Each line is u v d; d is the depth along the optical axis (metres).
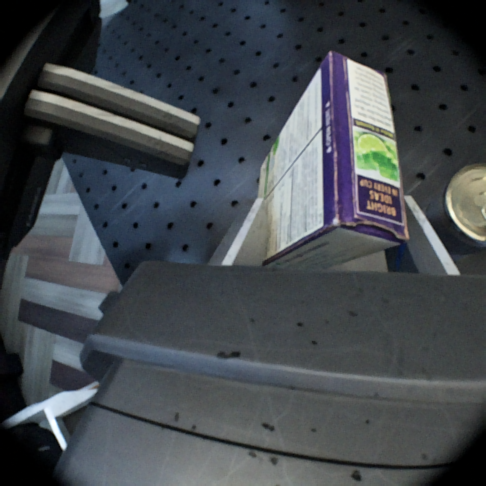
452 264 0.063
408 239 0.076
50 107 0.080
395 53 0.369
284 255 0.106
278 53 0.437
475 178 0.212
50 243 1.672
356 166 0.077
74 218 1.638
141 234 0.447
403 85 0.356
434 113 0.334
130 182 0.480
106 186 0.499
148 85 0.524
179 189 0.441
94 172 0.520
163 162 0.102
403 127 0.345
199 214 0.419
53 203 1.747
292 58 0.426
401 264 0.082
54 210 1.727
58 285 1.569
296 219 0.096
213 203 0.415
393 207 0.077
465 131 0.317
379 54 0.377
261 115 0.420
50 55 0.083
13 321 1.662
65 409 0.467
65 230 1.645
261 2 0.480
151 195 0.458
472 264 0.287
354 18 0.405
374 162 0.080
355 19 0.404
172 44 0.532
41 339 1.534
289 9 0.453
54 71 0.081
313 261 0.110
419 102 0.344
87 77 0.086
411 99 0.348
